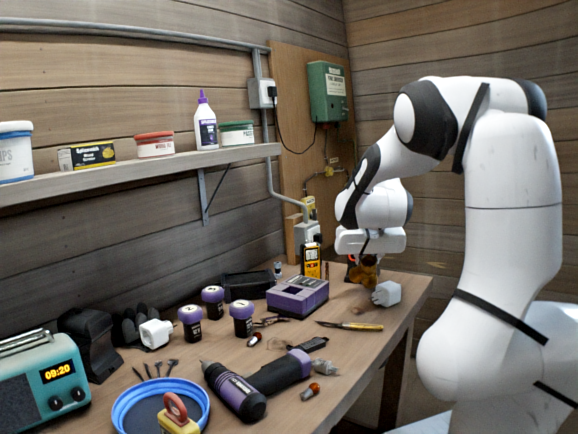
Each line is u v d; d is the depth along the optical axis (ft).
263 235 4.763
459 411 1.463
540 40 4.198
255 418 1.992
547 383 1.165
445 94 1.378
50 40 2.684
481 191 1.237
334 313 3.196
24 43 2.542
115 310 3.313
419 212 6.032
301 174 5.179
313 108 5.202
